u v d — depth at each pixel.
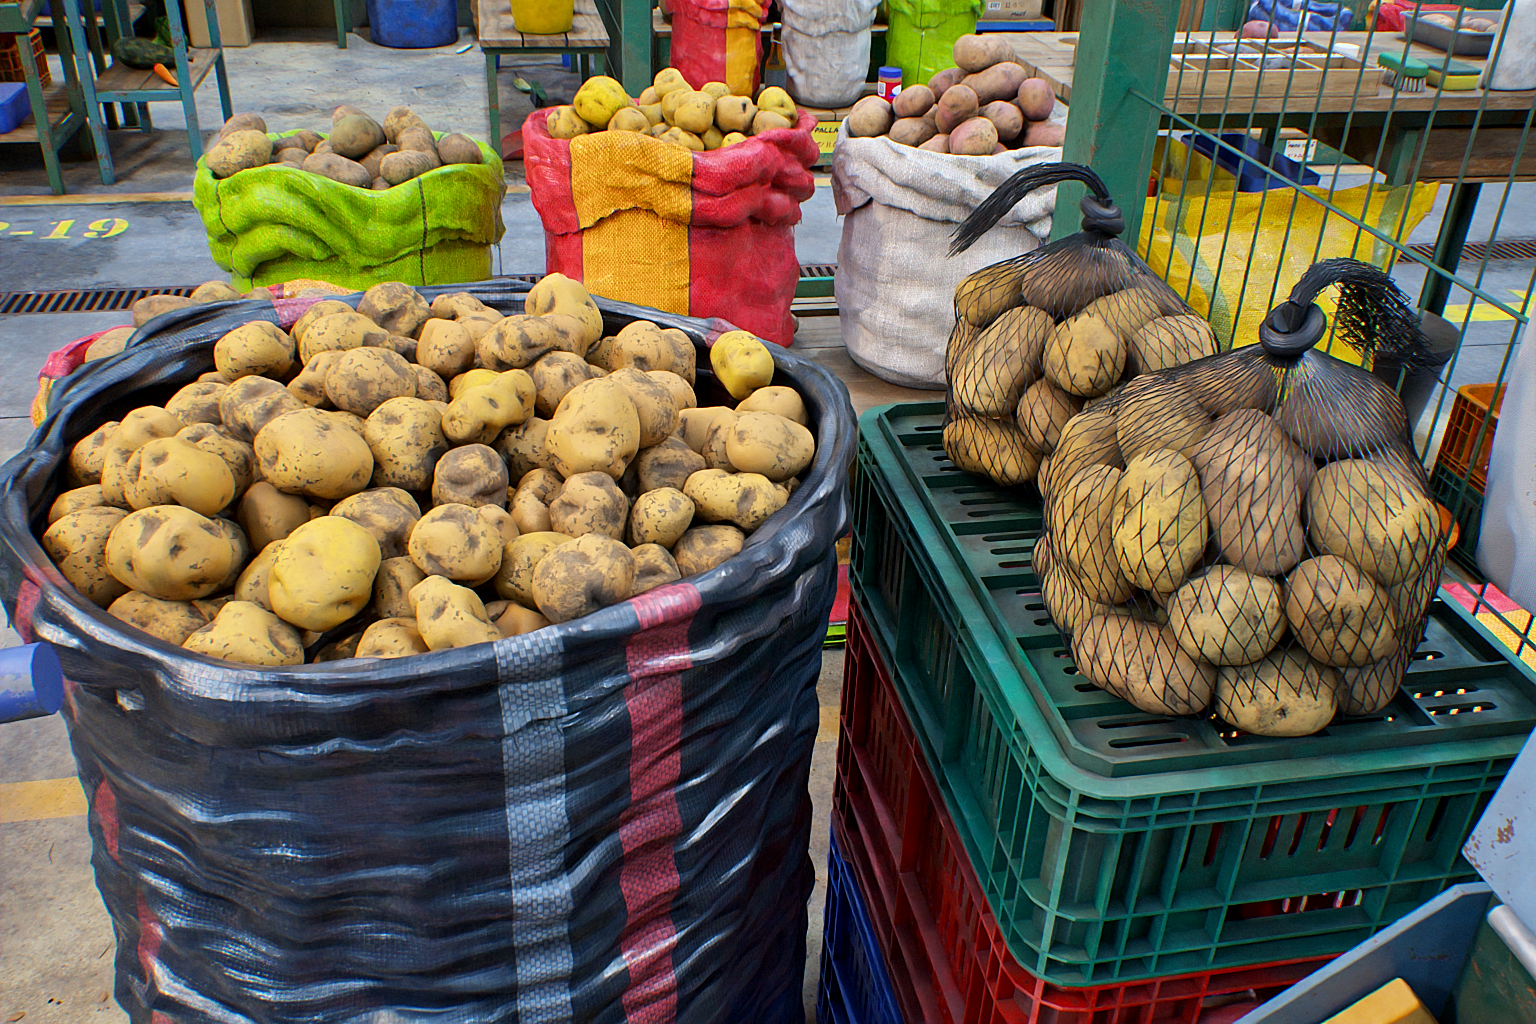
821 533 0.833
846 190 1.912
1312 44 2.367
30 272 3.496
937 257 1.880
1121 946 0.852
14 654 0.652
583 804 0.779
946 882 1.064
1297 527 0.772
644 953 0.879
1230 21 4.947
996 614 0.922
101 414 0.964
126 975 0.939
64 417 0.919
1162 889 0.844
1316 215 2.003
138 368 0.977
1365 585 0.760
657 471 0.882
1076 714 0.845
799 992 1.156
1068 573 0.841
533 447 0.872
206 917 0.811
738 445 0.851
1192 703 0.804
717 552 0.826
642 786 0.800
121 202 3.994
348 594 0.746
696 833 0.867
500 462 0.847
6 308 3.307
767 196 1.804
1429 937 0.515
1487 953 0.512
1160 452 0.780
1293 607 0.768
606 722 0.756
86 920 1.664
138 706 0.729
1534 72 2.269
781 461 0.851
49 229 3.778
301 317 1.022
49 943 1.632
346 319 0.964
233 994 0.821
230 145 1.723
